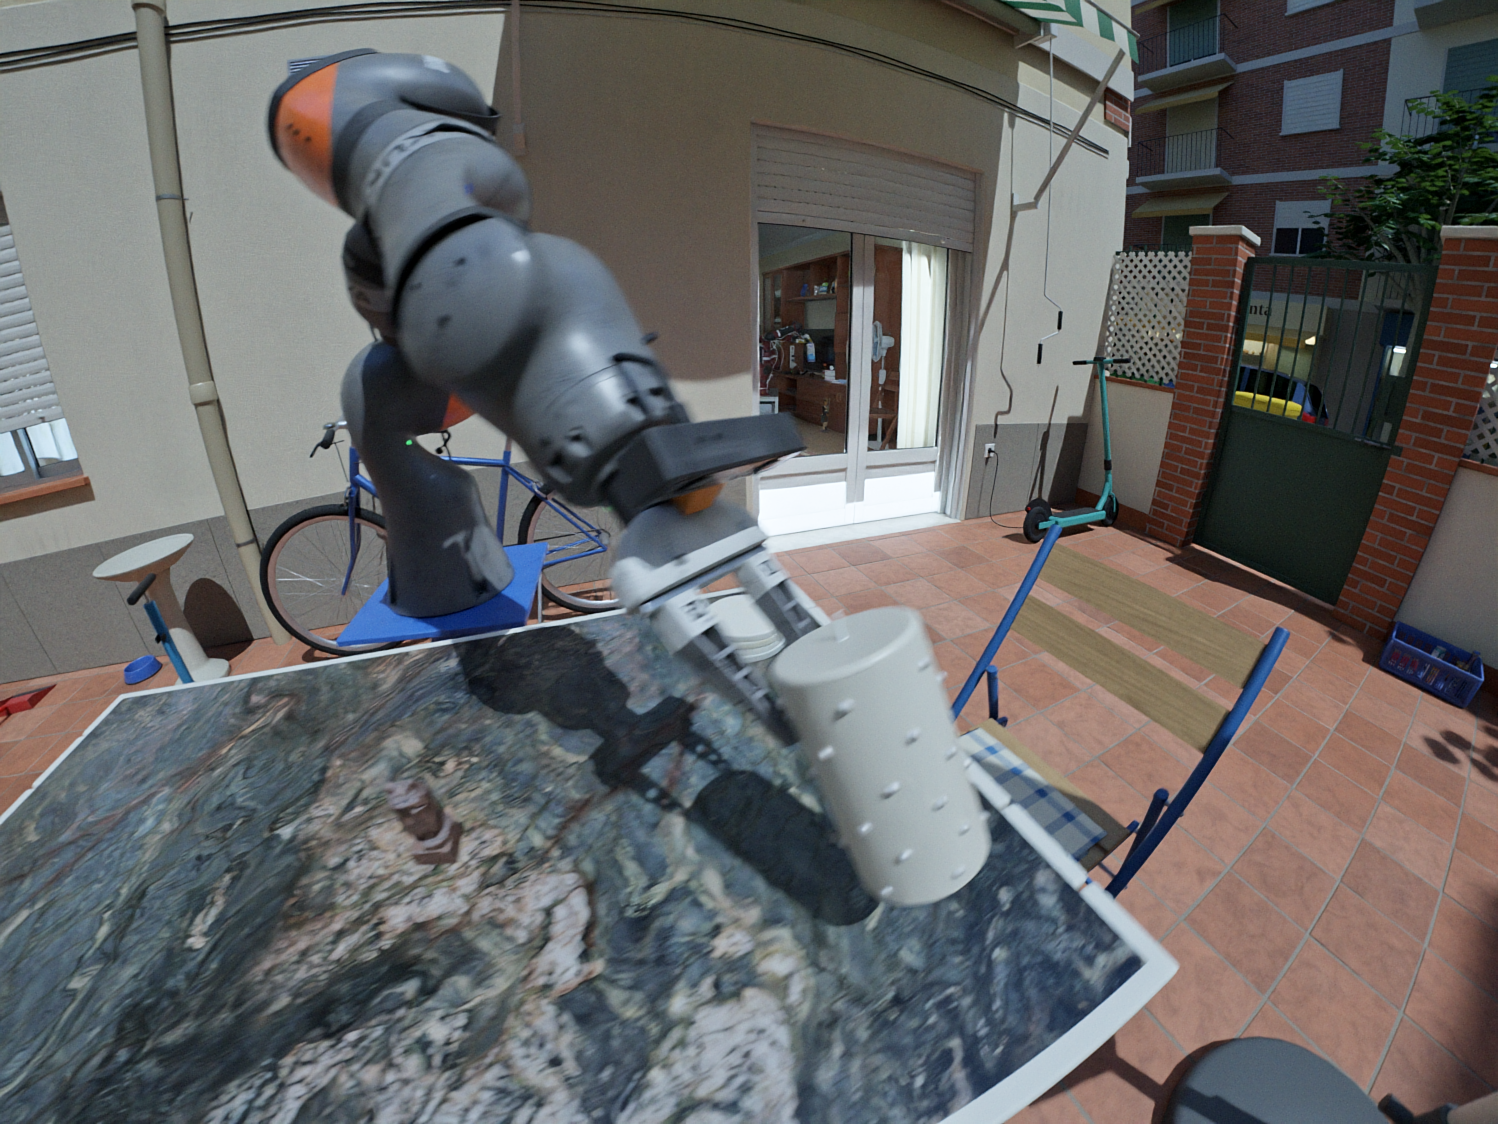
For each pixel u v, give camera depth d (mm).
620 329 287
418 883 324
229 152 1135
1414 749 1094
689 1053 237
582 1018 252
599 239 1862
